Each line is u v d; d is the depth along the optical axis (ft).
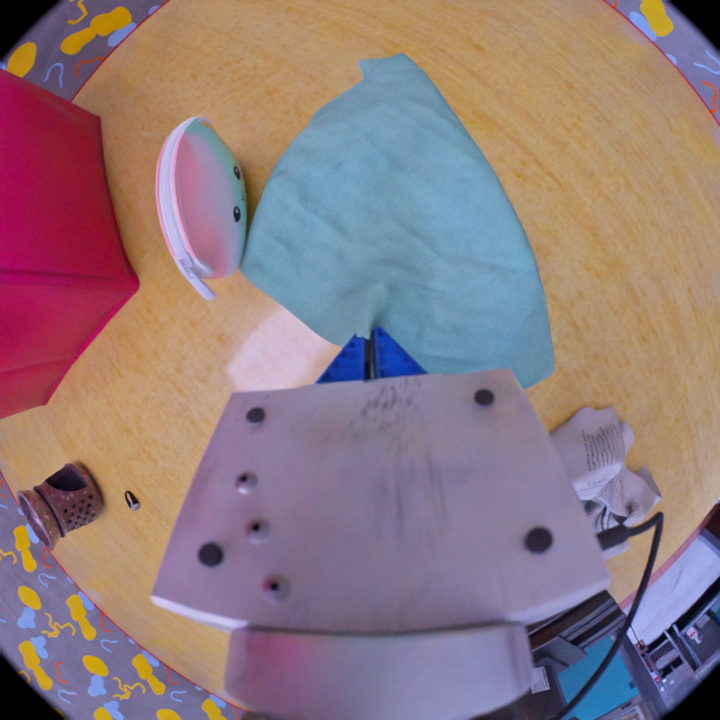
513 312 0.599
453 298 0.627
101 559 0.942
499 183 0.529
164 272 0.685
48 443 0.859
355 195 0.602
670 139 0.471
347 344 0.500
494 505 0.191
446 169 0.535
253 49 0.566
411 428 0.267
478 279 0.613
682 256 0.539
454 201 0.564
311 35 0.549
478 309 0.623
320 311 0.650
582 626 0.611
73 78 0.517
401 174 0.571
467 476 0.216
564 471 0.200
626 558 0.688
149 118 0.622
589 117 0.516
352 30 0.538
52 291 0.419
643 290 0.576
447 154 0.520
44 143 0.360
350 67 0.564
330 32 0.543
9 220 0.273
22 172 0.297
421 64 0.547
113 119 0.628
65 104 0.424
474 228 0.579
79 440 0.816
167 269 0.683
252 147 0.620
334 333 0.587
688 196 0.499
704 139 0.425
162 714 0.705
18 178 0.287
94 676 0.604
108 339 0.733
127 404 0.756
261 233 0.585
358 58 0.557
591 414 0.616
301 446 0.263
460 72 0.541
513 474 0.209
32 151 0.319
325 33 0.545
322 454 0.253
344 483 0.226
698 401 0.589
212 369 0.708
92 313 0.614
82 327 0.634
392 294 0.567
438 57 0.537
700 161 0.456
